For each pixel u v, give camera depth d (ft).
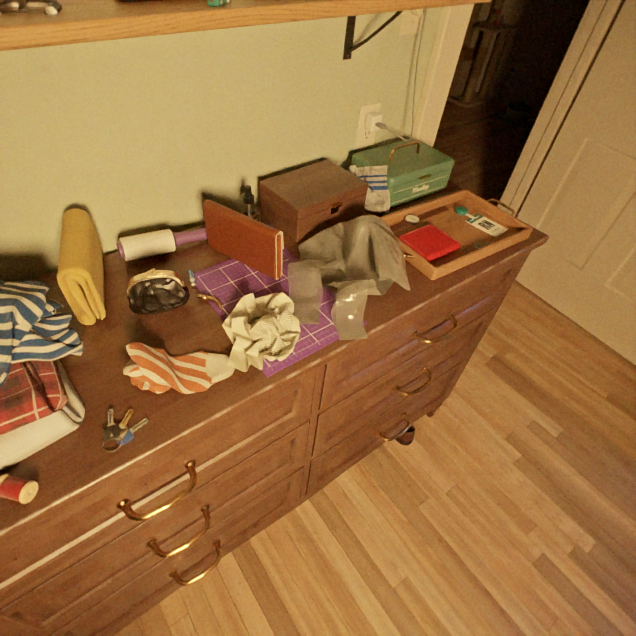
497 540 4.295
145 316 2.456
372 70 3.300
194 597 3.827
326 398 2.805
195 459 2.274
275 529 4.268
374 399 3.419
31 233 2.560
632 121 5.048
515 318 6.613
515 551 4.230
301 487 3.777
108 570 2.501
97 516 2.051
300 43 2.812
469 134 11.785
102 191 2.654
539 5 11.832
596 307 6.192
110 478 1.813
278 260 2.613
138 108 2.474
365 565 4.076
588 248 6.013
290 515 4.370
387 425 4.159
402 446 4.979
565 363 6.006
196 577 3.164
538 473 4.823
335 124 3.422
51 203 2.520
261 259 2.666
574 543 4.308
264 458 2.877
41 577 2.093
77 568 2.254
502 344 6.209
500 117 12.799
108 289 2.604
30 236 2.568
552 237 6.408
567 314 6.625
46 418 1.830
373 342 2.683
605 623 3.839
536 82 12.658
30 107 2.167
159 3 1.824
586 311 6.343
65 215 2.433
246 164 3.161
